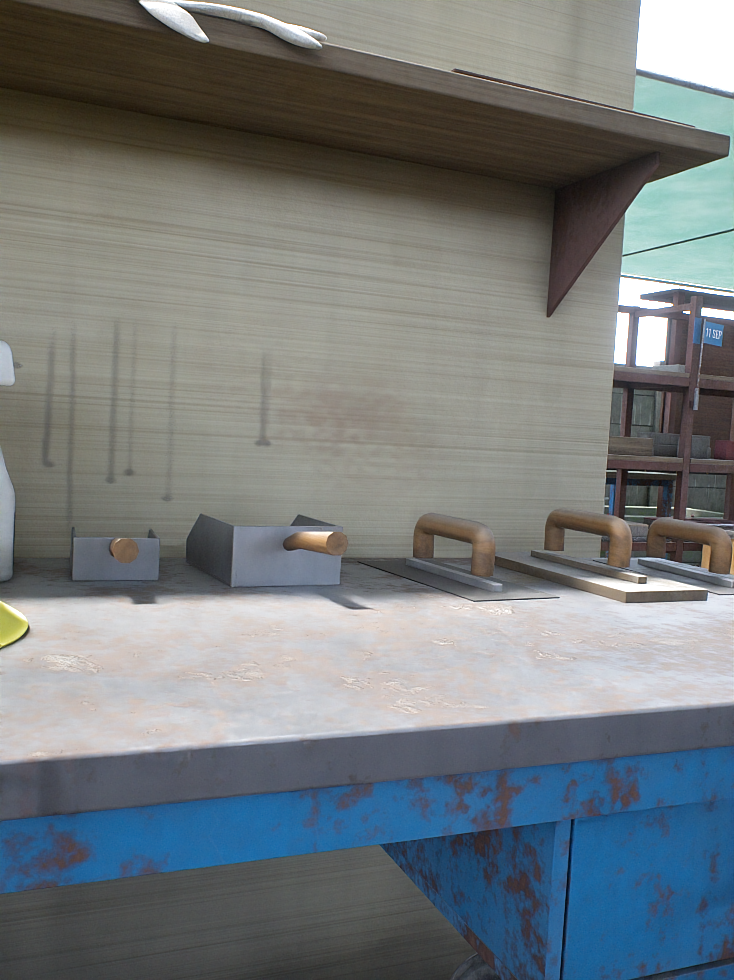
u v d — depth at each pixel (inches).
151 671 23.03
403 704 21.48
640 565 48.29
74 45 34.50
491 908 25.70
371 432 47.50
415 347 48.06
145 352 42.81
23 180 40.22
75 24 32.63
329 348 46.25
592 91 50.90
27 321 40.75
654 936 24.53
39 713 19.34
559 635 30.08
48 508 41.73
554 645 28.57
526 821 21.76
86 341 41.77
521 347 50.50
